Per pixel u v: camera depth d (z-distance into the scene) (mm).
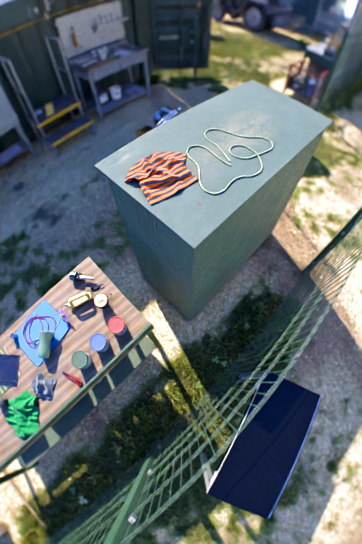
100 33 2963
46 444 1612
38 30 2370
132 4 2946
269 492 1070
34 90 2945
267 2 5235
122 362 1929
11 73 2525
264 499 1053
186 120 1341
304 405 1279
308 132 1325
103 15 2763
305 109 1451
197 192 1088
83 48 2973
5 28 1967
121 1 2798
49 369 1267
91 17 2675
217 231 1113
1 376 1225
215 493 1080
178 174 1116
